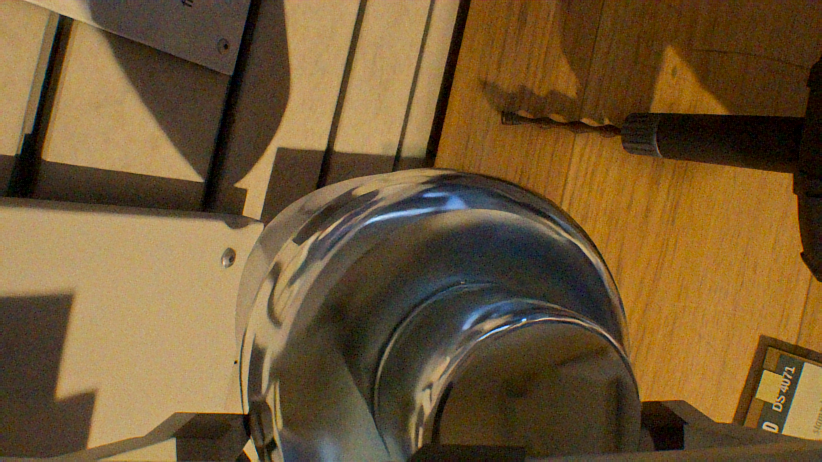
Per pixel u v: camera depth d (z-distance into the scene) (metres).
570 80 0.485
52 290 0.215
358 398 0.111
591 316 0.128
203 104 0.293
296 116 0.361
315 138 0.383
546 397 0.094
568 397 0.096
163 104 0.271
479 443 0.091
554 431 0.095
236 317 0.161
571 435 0.096
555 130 0.486
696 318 0.427
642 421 0.101
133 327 0.253
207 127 0.298
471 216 0.120
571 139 0.480
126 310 0.248
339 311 0.111
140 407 0.264
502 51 0.512
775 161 0.358
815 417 0.386
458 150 0.519
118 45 0.244
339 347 0.110
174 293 0.272
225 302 0.305
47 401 0.221
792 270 0.405
